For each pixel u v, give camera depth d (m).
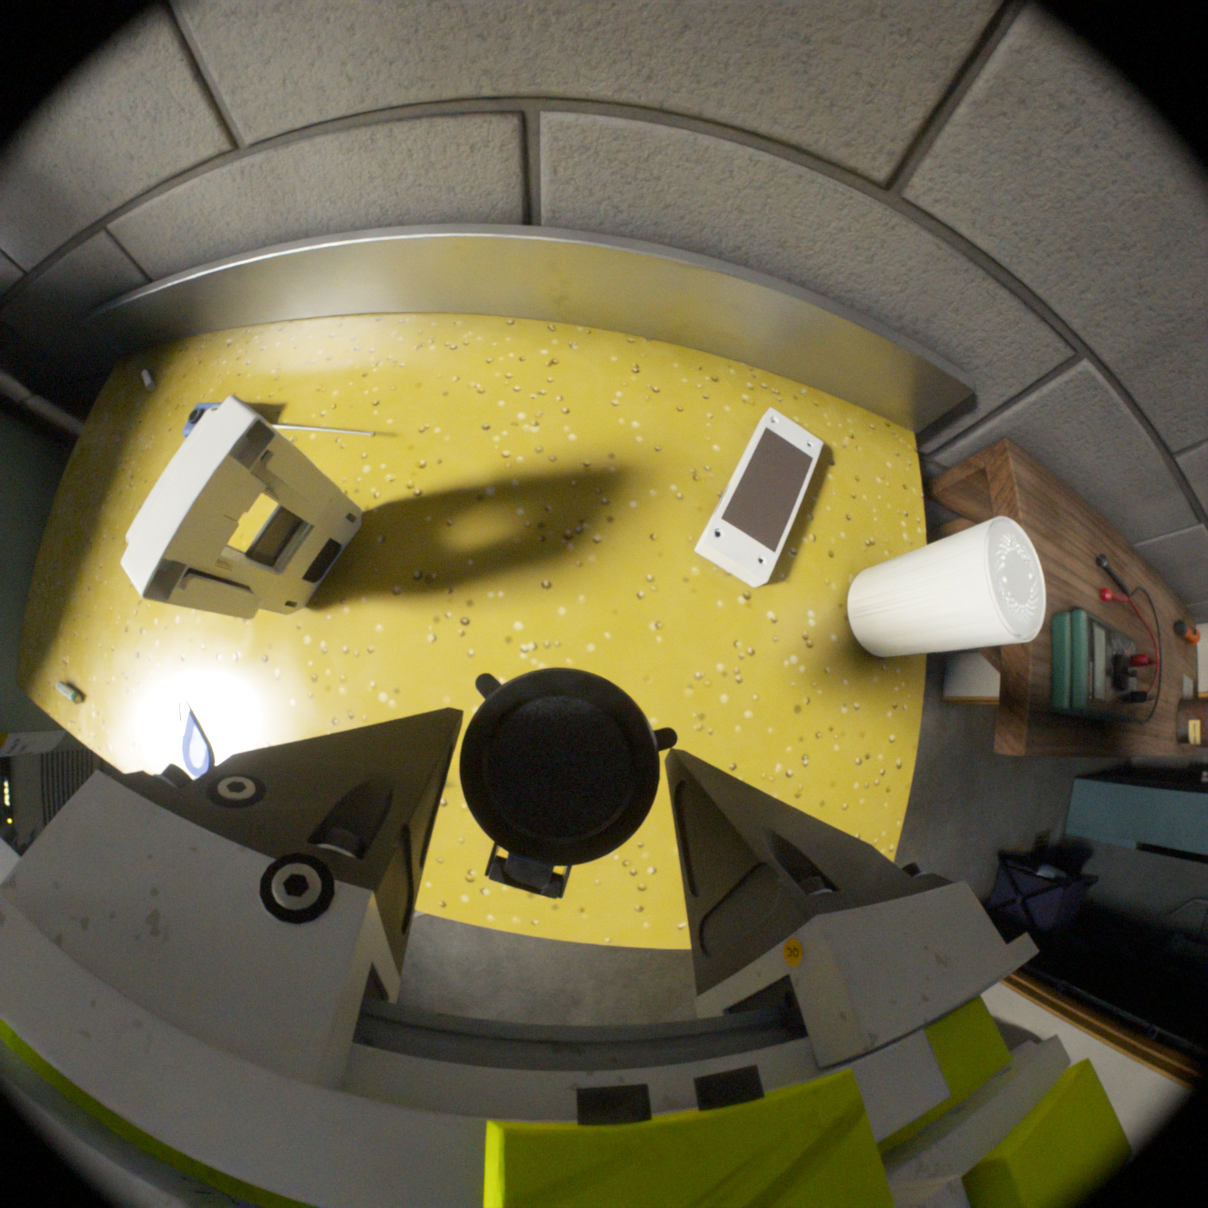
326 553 0.212
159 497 0.095
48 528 0.200
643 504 0.244
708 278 0.199
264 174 0.120
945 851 1.082
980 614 0.139
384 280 0.218
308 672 0.214
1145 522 0.219
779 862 0.062
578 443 0.246
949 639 0.166
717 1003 0.053
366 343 0.248
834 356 0.231
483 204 0.175
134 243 0.124
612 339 0.261
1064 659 0.200
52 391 0.268
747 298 0.207
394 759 0.064
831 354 0.231
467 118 0.115
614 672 0.229
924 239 0.131
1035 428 0.218
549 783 0.085
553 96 0.104
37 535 0.225
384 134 0.117
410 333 0.251
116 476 0.216
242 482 0.114
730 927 0.060
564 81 0.095
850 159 0.105
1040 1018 0.358
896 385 0.234
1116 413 0.148
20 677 0.175
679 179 0.148
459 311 0.253
